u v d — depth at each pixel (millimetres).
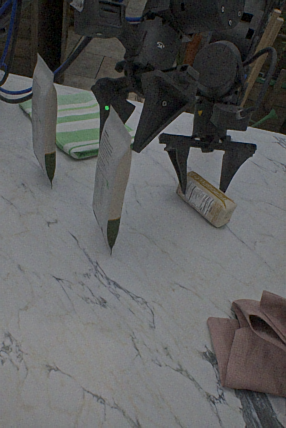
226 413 376
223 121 506
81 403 356
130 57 420
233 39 557
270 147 871
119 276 485
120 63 434
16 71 2436
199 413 371
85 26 375
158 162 722
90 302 446
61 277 466
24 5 643
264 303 408
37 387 360
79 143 676
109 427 345
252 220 636
